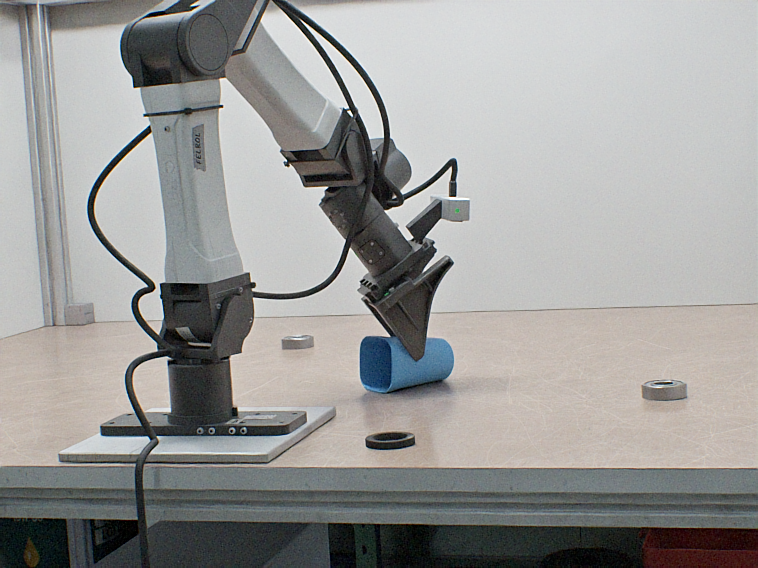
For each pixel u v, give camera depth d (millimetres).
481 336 1948
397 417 1405
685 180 2122
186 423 1326
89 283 2410
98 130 2373
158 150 1327
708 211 2118
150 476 1250
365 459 1225
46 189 2367
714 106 2098
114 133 2366
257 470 1222
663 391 1405
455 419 1377
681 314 2049
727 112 2094
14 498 1310
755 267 2109
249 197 2314
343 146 1480
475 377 1614
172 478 1245
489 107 2190
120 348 2054
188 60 1278
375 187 1560
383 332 2053
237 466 1228
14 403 1628
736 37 2079
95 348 2071
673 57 2106
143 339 2142
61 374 1833
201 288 1321
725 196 2109
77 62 2369
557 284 2193
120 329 2288
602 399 1433
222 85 2304
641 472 1132
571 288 2188
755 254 2107
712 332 1851
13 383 1781
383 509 1211
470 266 2227
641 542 2879
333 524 3051
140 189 2365
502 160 2194
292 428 1316
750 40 2074
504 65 2176
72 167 2394
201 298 1322
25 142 2356
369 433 1335
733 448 1179
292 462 1230
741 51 2079
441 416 1396
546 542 2931
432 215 1555
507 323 2068
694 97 2105
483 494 1180
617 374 1575
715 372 1549
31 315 2357
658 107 2121
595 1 2128
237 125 2305
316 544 1905
